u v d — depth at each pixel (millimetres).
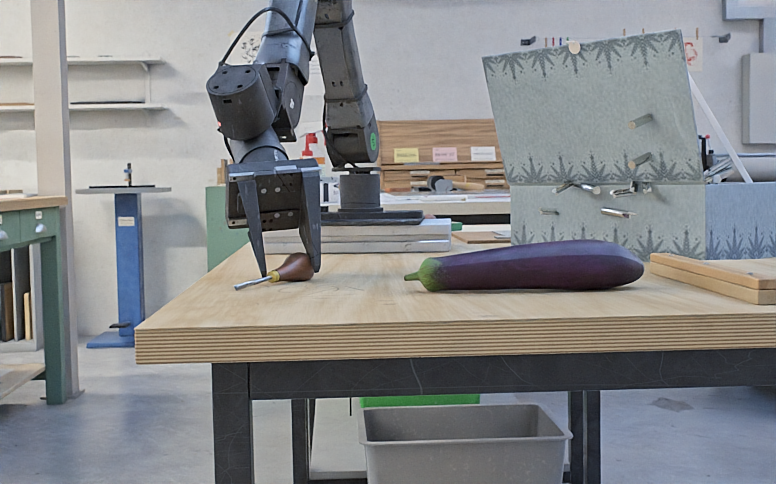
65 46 4580
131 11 6315
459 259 941
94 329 6420
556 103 1274
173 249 6413
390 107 6421
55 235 4398
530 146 1329
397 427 2076
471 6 6406
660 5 6459
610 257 931
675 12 6466
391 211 1512
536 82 1287
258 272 1190
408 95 6422
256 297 940
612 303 847
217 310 852
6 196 4131
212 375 812
